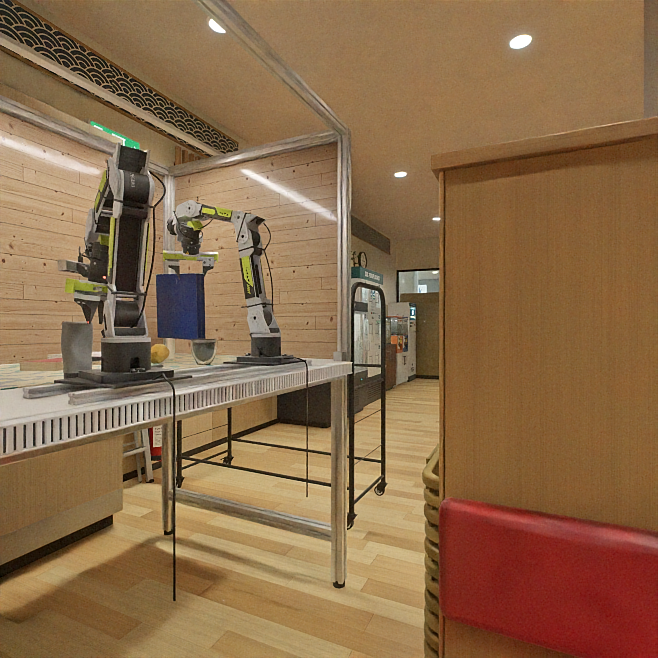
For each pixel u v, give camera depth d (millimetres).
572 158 592
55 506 1859
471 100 3288
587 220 585
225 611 1520
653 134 542
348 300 1677
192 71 2917
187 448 3301
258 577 1726
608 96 3230
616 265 571
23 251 1540
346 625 1449
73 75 1335
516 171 623
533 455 614
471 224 650
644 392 558
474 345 648
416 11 2362
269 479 2837
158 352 1464
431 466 846
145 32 2531
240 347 1939
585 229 586
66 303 1680
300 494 2583
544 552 558
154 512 2331
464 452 655
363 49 2685
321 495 2568
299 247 1796
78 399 715
